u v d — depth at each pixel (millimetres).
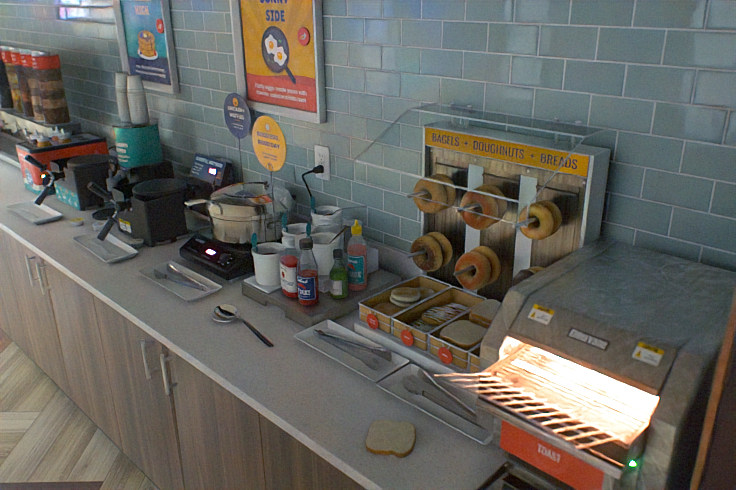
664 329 1101
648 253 1409
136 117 2750
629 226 1579
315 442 1417
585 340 1122
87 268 2303
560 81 1600
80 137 3337
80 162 2933
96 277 2231
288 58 2291
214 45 2613
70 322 2549
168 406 2056
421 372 1612
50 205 2971
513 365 1199
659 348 1057
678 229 1496
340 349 1753
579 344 1123
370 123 2109
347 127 2192
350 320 1928
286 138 2448
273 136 2044
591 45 1519
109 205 2963
